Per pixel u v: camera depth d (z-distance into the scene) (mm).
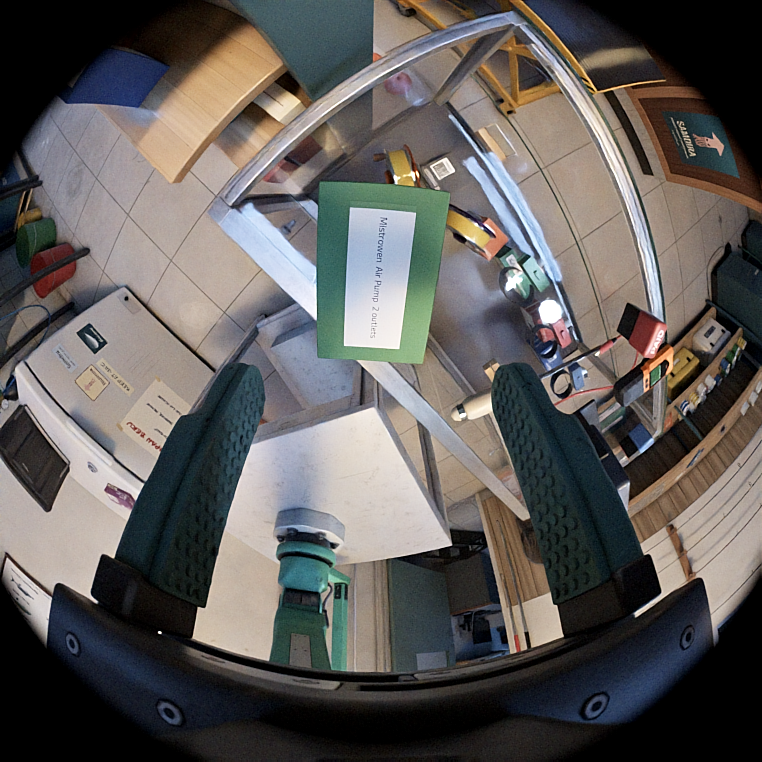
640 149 699
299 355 1150
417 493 567
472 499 2258
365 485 545
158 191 897
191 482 52
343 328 178
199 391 1278
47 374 581
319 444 475
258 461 502
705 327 1158
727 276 860
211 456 61
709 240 915
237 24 114
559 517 52
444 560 3098
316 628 364
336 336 181
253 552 1537
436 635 2062
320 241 147
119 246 1007
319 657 266
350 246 149
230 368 84
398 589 2182
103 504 916
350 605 1812
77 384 705
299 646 286
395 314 173
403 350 188
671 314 1285
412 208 138
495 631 3025
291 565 508
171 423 1051
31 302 816
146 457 867
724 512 648
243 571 1390
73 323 758
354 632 1595
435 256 154
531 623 1187
